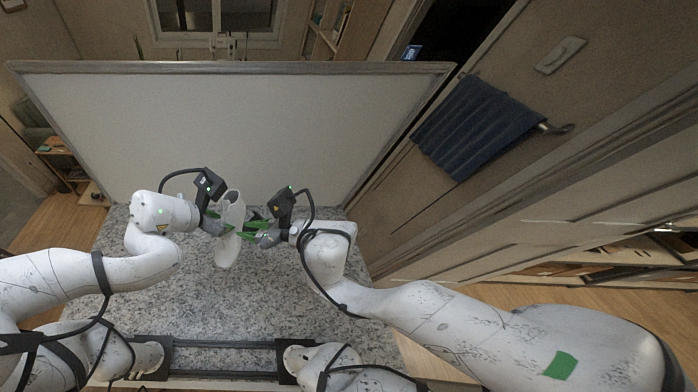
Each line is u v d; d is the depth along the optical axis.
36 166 2.283
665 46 0.507
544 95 0.703
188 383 0.690
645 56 0.531
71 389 0.366
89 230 2.144
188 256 0.961
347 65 0.575
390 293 0.260
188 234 1.032
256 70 0.590
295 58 2.769
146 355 0.574
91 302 0.841
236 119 0.729
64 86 0.650
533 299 1.719
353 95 0.654
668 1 0.505
